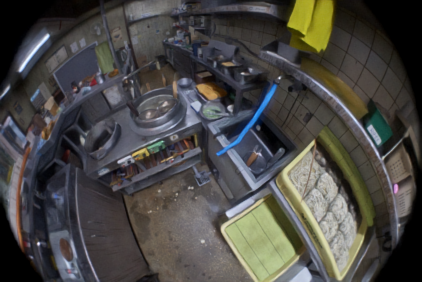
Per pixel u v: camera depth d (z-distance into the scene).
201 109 0.866
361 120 0.183
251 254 0.392
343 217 0.226
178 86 1.165
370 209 0.160
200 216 1.066
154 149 0.730
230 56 0.783
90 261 0.233
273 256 0.370
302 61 0.290
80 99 0.630
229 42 0.786
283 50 0.336
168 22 2.191
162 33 2.406
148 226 0.977
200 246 0.897
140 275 0.495
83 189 0.522
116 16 1.284
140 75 2.862
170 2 1.660
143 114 0.829
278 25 0.382
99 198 0.662
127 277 0.375
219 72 0.718
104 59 0.578
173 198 1.159
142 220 1.005
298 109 0.582
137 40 2.210
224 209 1.103
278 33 0.419
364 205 0.191
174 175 1.300
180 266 0.767
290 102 0.615
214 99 0.918
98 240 0.407
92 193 0.604
